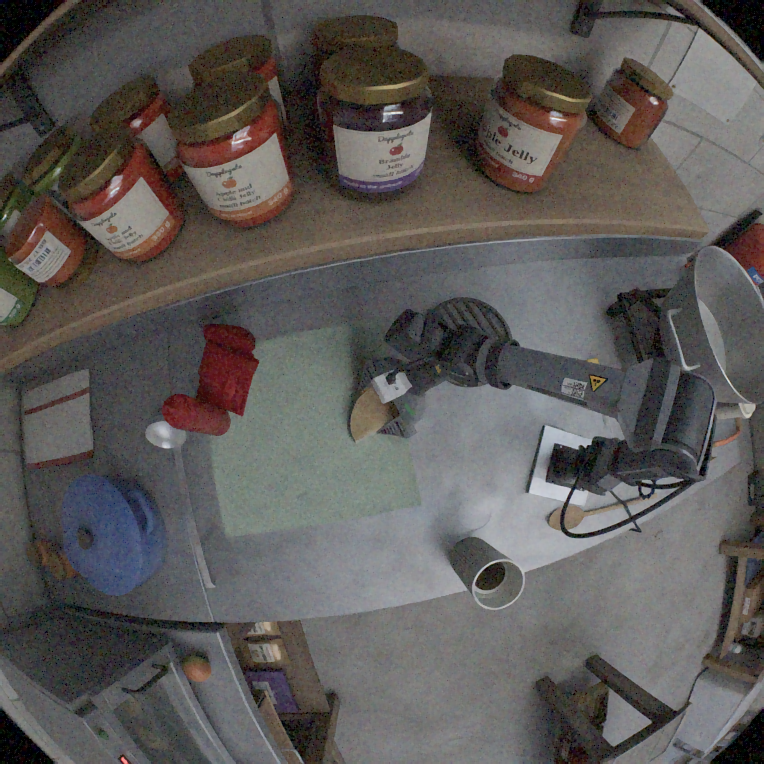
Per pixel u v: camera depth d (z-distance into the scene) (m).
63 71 0.119
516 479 0.659
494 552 0.506
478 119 0.275
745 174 0.377
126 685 0.344
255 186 0.202
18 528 0.546
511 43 0.243
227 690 0.552
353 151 0.196
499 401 0.688
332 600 0.610
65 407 0.666
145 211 0.196
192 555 0.620
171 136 0.215
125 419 0.672
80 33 0.083
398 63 0.155
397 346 0.499
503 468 0.663
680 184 0.274
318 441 0.667
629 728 1.143
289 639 1.216
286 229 0.245
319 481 0.653
